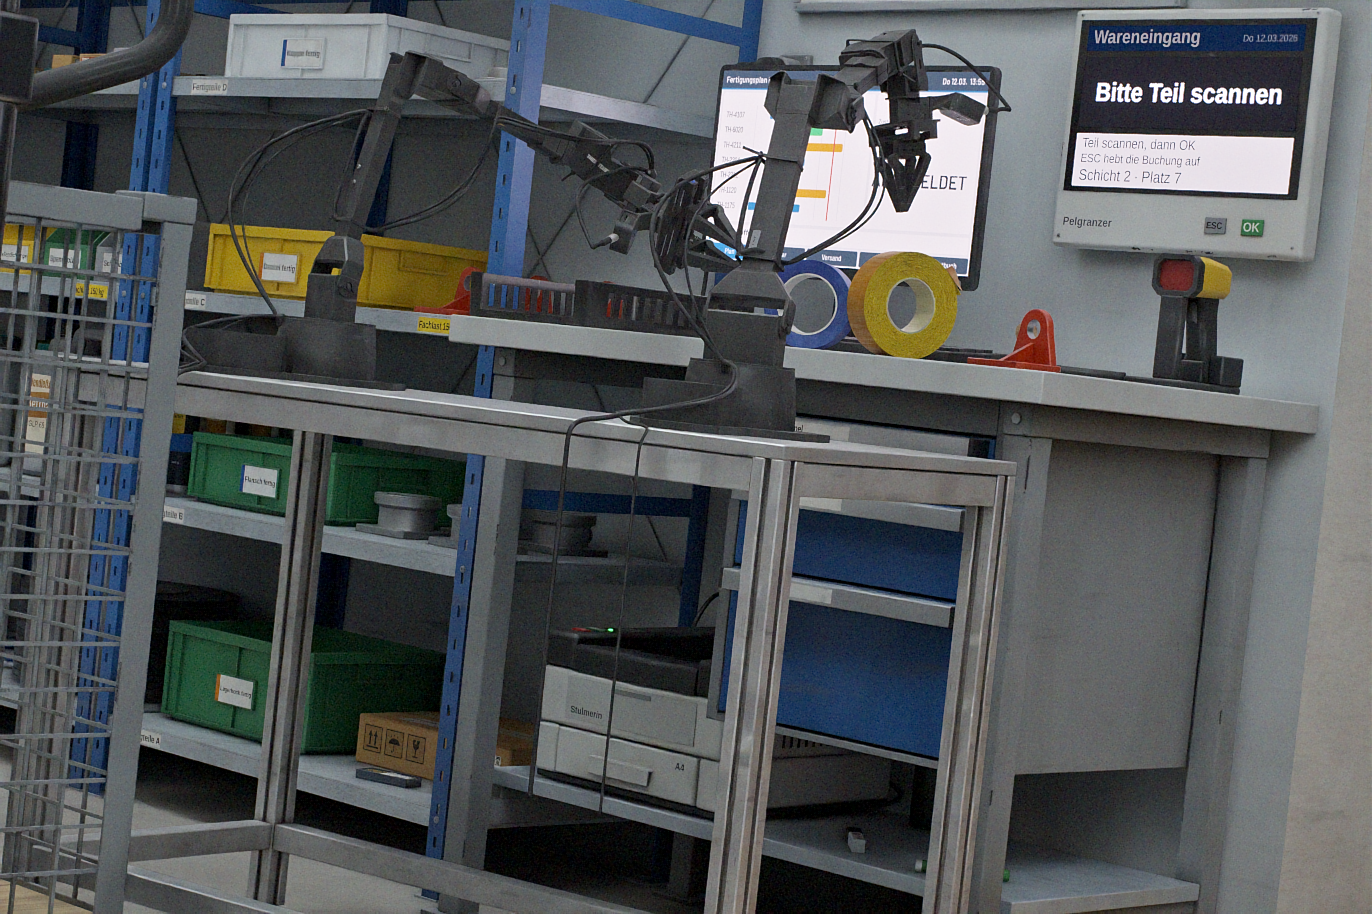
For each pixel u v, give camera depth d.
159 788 5.109
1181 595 3.876
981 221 4.089
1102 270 4.164
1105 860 4.106
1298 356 3.930
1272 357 3.959
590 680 4.148
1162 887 3.834
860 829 3.931
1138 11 4.073
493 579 4.188
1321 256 3.914
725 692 3.880
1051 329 3.790
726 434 3.191
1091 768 3.767
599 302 4.031
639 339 3.929
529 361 4.197
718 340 3.346
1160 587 3.839
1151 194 4.039
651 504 4.582
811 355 3.711
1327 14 3.861
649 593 4.761
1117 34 4.091
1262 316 3.973
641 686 4.079
